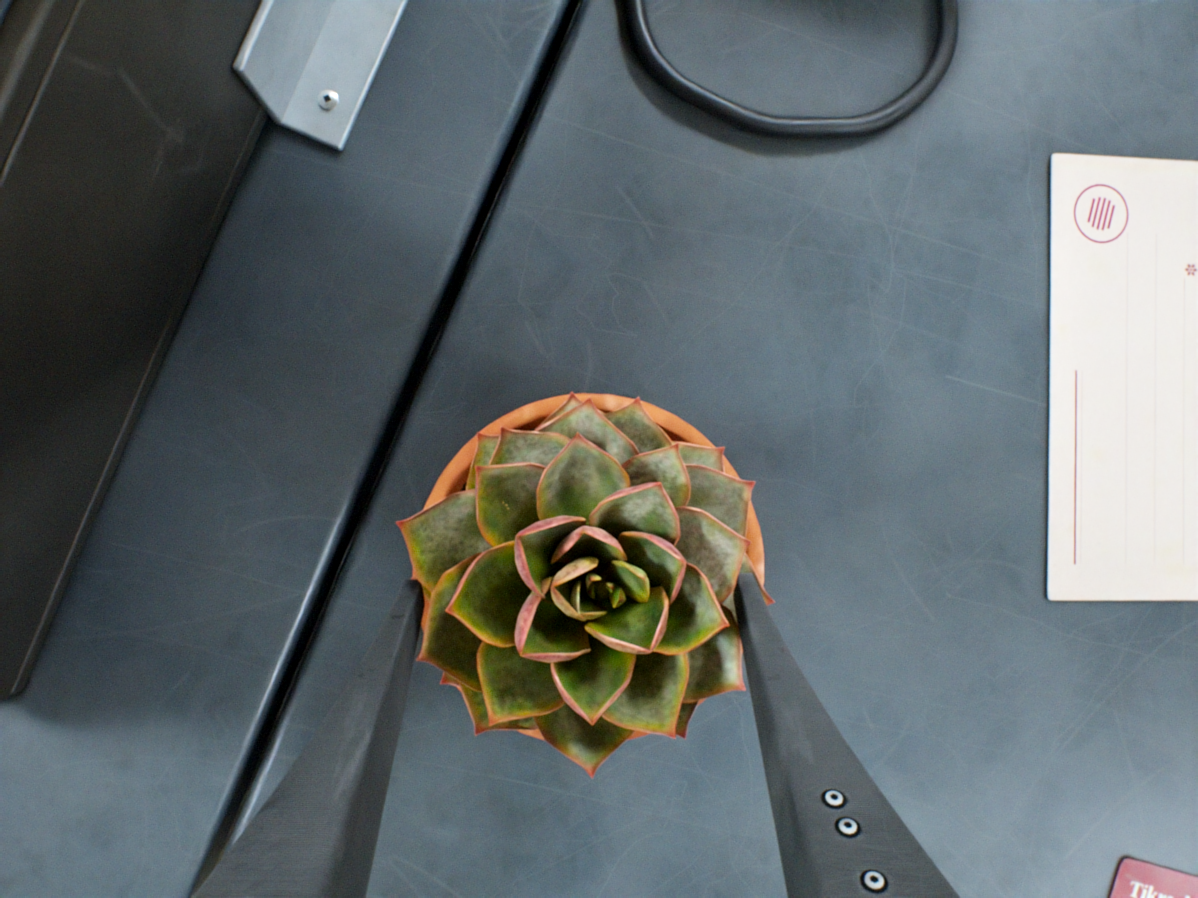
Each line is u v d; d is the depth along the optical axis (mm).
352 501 270
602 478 179
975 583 281
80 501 244
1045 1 284
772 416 277
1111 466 284
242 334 266
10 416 195
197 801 265
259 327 267
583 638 177
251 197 267
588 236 273
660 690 181
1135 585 284
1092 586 283
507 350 272
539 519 184
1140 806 285
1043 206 283
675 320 275
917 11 281
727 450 276
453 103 271
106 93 182
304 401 268
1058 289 282
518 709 173
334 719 149
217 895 119
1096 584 283
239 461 266
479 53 271
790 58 278
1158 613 286
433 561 185
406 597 180
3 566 218
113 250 209
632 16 269
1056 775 283
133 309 230
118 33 177
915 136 281
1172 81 287
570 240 273
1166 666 286
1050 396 282
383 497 269
